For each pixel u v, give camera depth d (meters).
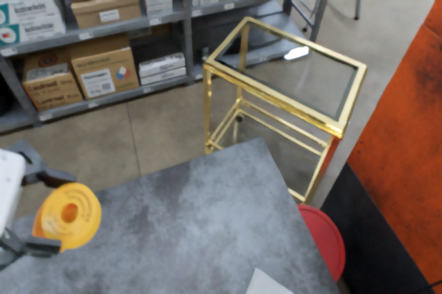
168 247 0.654
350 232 1.327
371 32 2.809
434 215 0.890
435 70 0.790
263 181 0.759
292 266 0.638
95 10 1.686
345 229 1.359
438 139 0.824
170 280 0.615
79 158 1.887
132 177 1.817
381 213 1.110
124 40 1.962
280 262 0.642
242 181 0.757
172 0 1.941
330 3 3.102
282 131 2.065
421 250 0.966
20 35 1.611
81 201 0.392
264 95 1.228
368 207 1.172
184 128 2.056
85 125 2.047
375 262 1.204
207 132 1.647
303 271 0.632
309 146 1.995
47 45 1.683
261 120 2.119
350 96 1.219
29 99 2.050
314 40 2.498
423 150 0.878
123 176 1.820
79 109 2.055
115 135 2.004
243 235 0.675
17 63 2.267
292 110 1.187
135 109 2.148
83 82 1.951
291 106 1.190
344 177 1.280
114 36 1.985
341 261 1.179
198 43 2.479
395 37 2.771
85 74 1.918
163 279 0.615
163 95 2.239
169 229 0.678
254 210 0.711
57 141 1.961
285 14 2.780
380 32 2.813
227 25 2.691
